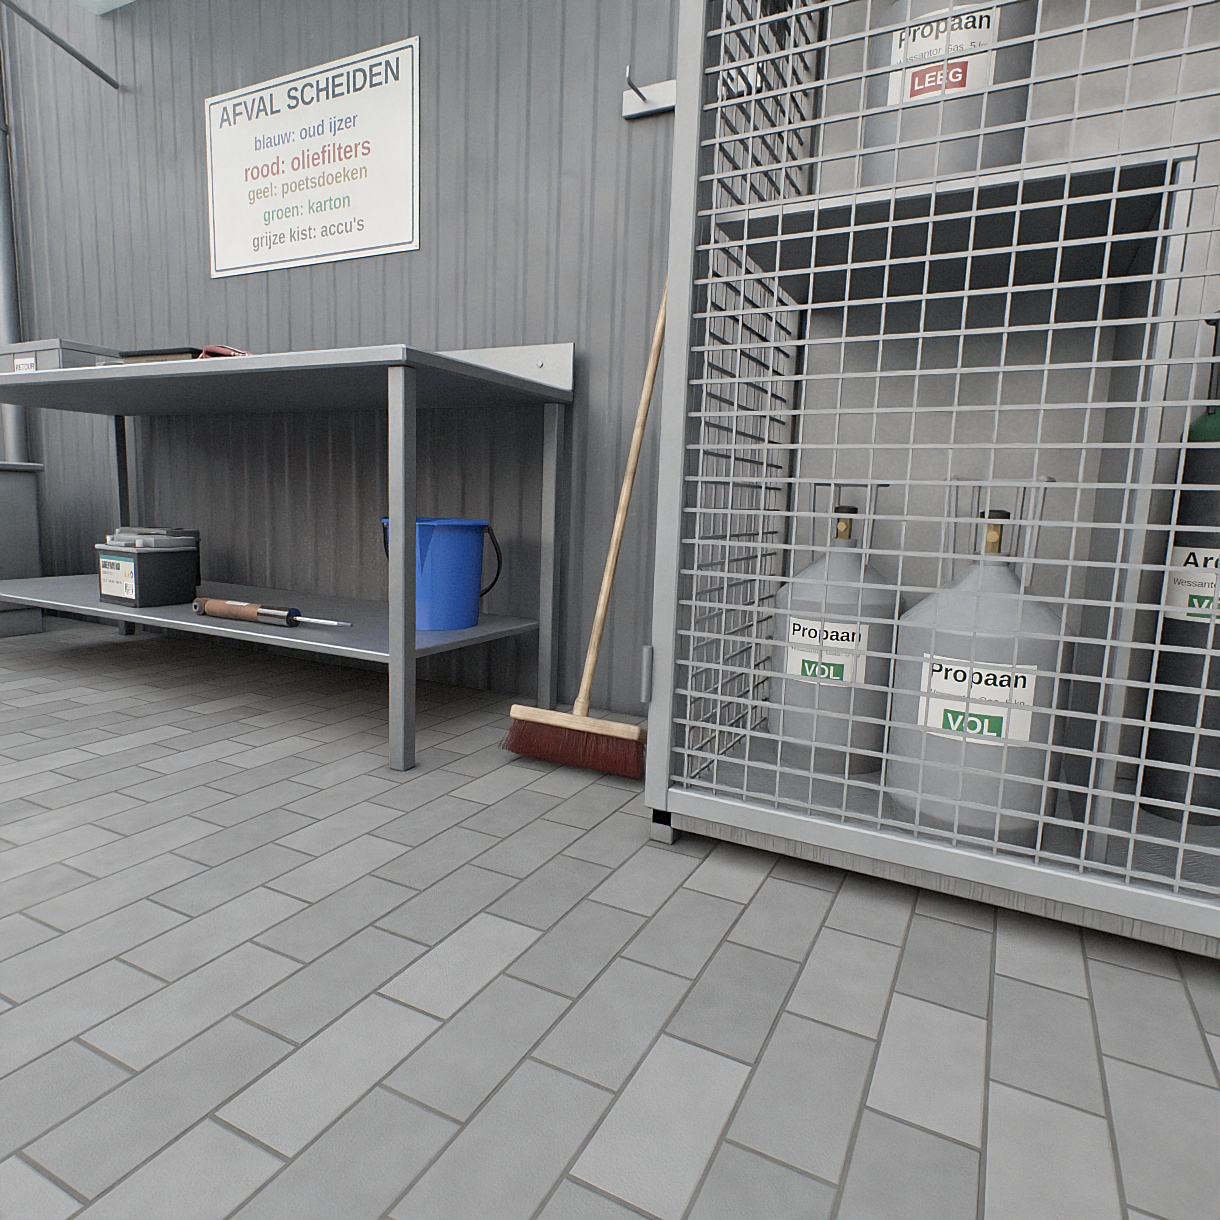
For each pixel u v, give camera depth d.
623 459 2.061
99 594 2.361
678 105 1.160
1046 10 1.496
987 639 1.141
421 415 2.352
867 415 1.715
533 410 2.171
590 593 2.148
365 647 1.695
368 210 2.358
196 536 2.606
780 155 1.801
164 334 2.849
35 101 3.050
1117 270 1.401
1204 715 1.314
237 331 2.675
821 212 1.167
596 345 2.063
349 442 2.495
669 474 1.226
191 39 2.630
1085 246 1.281
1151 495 1.013
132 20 2.751
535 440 2.178
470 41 2.143
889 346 1.681
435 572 1.908
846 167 1.684
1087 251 1.305
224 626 1.893
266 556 2.725
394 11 2.247
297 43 2.423
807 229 1.240
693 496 1.268
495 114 2.131
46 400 2.463
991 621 1.154
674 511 1.228
